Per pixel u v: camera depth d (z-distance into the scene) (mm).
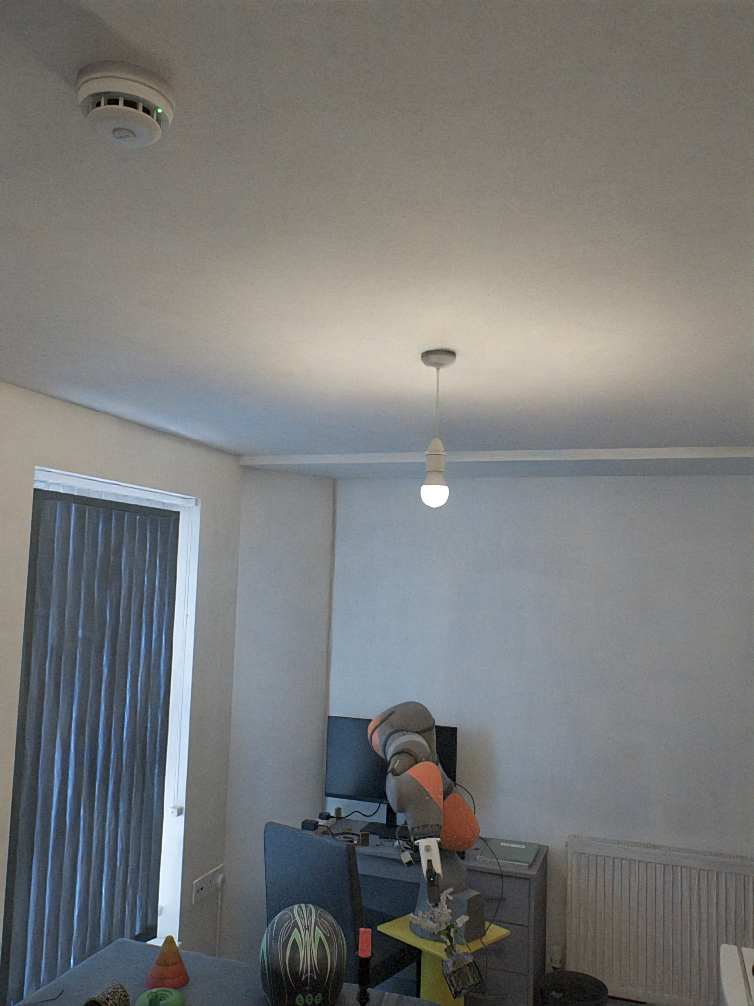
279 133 998
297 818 3796
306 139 1009
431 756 2620
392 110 941
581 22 784
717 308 1561
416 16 783
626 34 798
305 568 3890
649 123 949
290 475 3870
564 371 2055
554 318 1651
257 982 2507
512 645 3714
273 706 3756
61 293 1601
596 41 810
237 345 1921
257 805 3685
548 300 1548
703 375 2048
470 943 2801
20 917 2532
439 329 1748
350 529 4016
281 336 1838
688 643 3479
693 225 1210
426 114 946
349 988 2489
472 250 1328
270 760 3733
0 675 2369
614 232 1243
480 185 1111
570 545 3673
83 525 2790
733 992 2115
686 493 3538
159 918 3275
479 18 783
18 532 2434
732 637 3427
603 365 1987
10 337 1918
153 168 1094
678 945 3300
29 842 2561
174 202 1192
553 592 3678
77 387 2419
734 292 1475
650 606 3542
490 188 1118
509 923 3234
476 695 3745
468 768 3726
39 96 937
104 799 2904
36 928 2596
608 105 917
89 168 1100
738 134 966
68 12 794
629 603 3570
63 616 2697
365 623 3947
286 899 3123
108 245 1358
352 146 1022
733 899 3248
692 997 3268
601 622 3600
